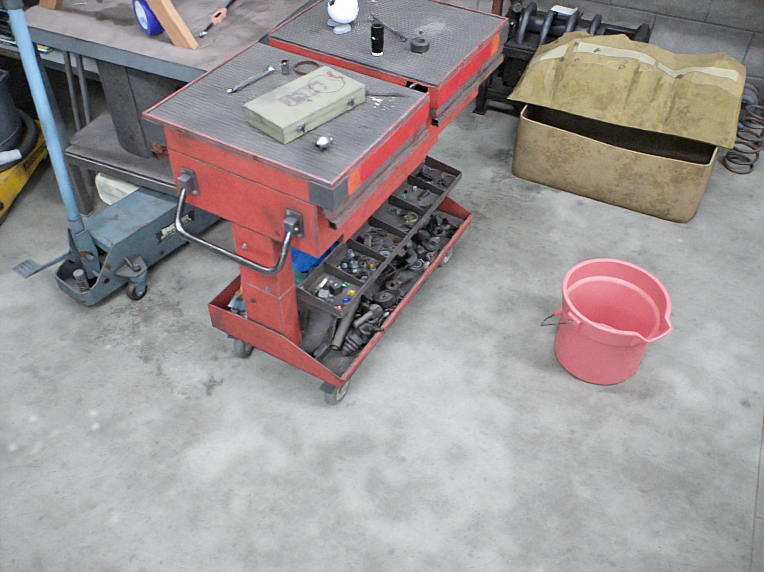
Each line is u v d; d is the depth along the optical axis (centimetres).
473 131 308.2
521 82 270.6
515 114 318.4
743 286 242.3
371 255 201.3
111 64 219.1
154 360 216.7
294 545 175.9
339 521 180.5
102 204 269.9
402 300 210.8
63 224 261.3
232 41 205.6
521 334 225.8
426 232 233.1
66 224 261.4
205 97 167.4
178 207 167.3
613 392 210.1
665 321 196.5
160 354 218.4
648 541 177.7
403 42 188.2
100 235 225.6
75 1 223.5
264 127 155.2
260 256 175.4
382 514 182.0
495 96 310.5
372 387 210.4
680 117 253.2
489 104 324.2
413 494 186.0
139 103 227.3
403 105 165.2
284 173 148.6
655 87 252.5
